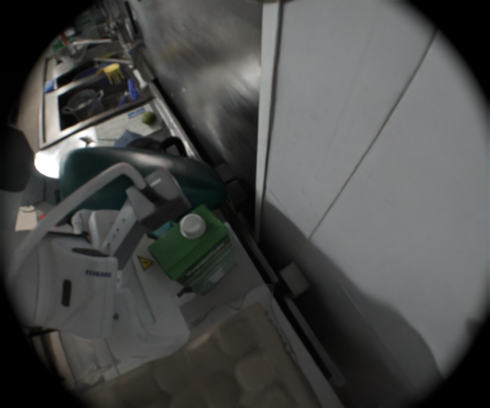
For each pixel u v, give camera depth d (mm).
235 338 279
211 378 267
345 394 767
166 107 952
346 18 148
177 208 195
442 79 115
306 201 347
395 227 210
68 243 181
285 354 295
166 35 574
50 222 116
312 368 375
